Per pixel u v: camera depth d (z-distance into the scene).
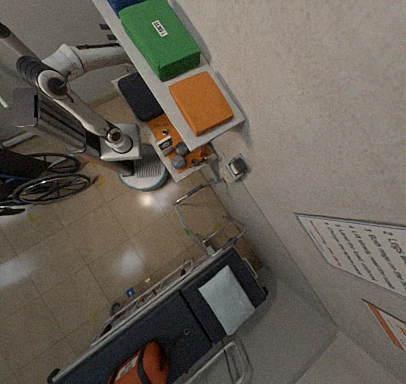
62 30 1.121
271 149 0.528
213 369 1.101
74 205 1.663
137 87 0.957
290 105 0.377
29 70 0.405
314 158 0.401
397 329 0.476
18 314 1.470
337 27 0.237
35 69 0.406
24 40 1.060
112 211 1.711
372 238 0.377
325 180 0.409
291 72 0.332
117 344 1.020
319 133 0.353
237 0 0.346
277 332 1.077
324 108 0.315
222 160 1.007
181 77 0.538
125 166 1.352
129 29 0.474
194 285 1.138
